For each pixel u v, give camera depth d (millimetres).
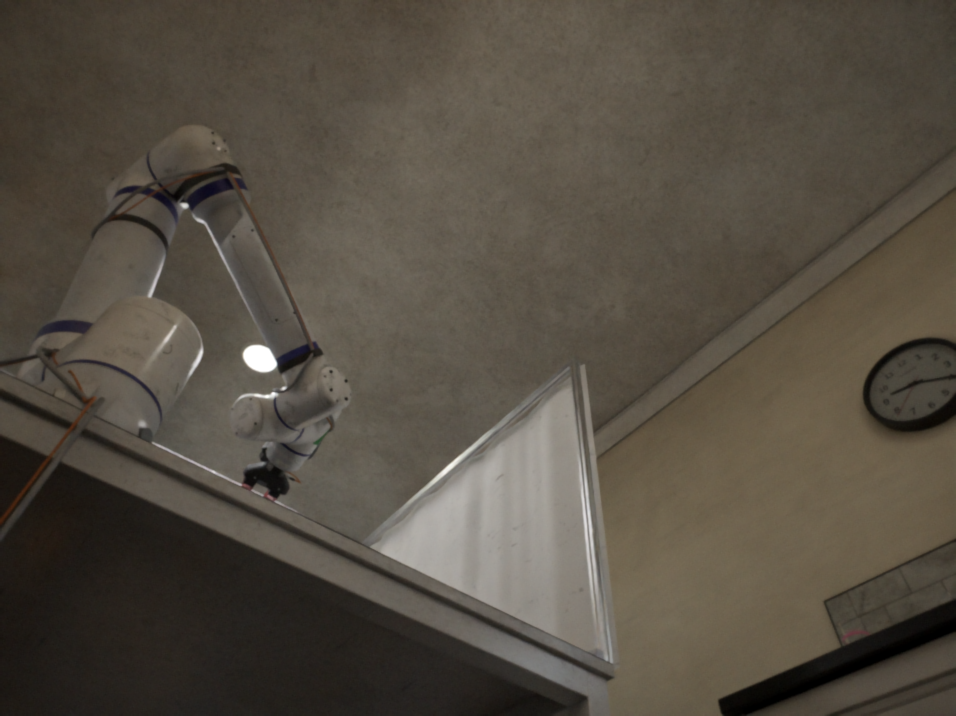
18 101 2295
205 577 980
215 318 2845
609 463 3062
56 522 911
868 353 2198
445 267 2634
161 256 1340
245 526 859
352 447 3311
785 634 1931
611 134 2273
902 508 1840
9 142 2389
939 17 2007
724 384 2697
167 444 3359
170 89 2245
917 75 2112
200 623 1064
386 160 2368
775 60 2103
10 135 2373
